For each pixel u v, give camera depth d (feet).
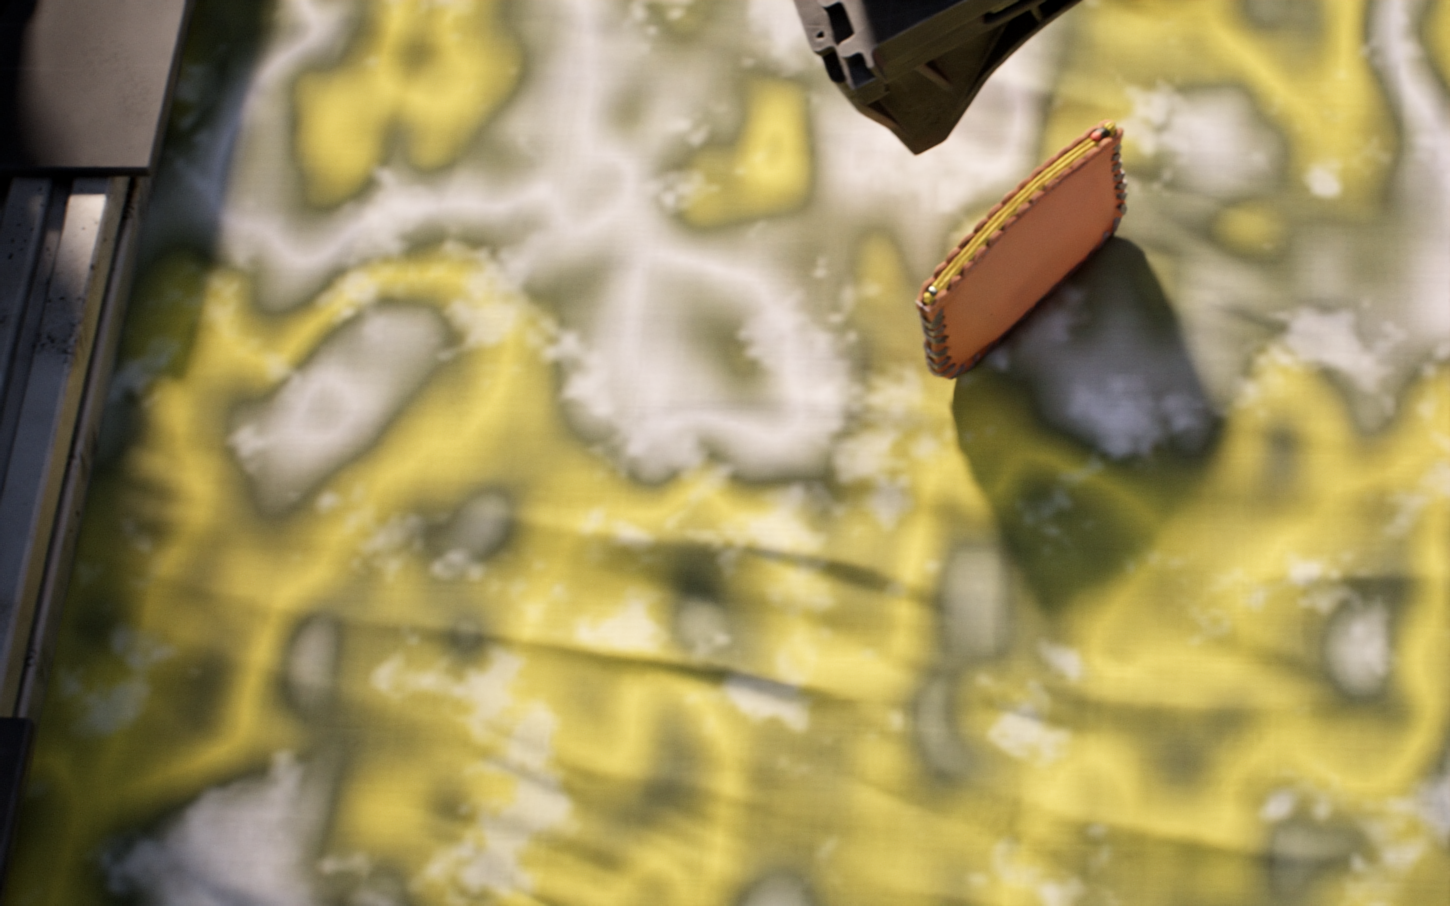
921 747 3.530
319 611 3.655
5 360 3.692
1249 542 3.632
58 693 3.621
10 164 3.804
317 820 3.526
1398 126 3.900
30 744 3.435
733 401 3.761
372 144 3.973
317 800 3.538
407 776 3.546
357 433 3.768
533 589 3.653
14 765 3.409
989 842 3.470
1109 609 3.601
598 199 3.913
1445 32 3.966
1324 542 3.627
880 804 3.499
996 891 3.442
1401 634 3.565
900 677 3.574
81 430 3.730
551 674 3.599
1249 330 3.770
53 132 3.823
